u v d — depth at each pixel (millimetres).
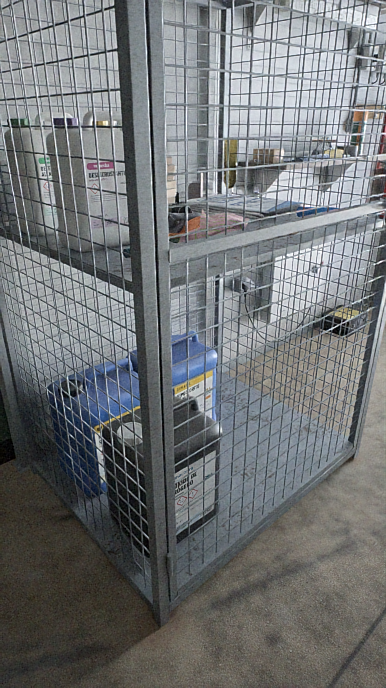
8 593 1230
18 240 1163
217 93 1661
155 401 854
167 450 927
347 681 1036
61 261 1010
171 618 1167
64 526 1433
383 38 2304
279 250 1047
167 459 937
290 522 1446
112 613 1179
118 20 594
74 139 911
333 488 1580
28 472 1654
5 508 1500
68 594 1226
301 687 1025
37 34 1230
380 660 1076
